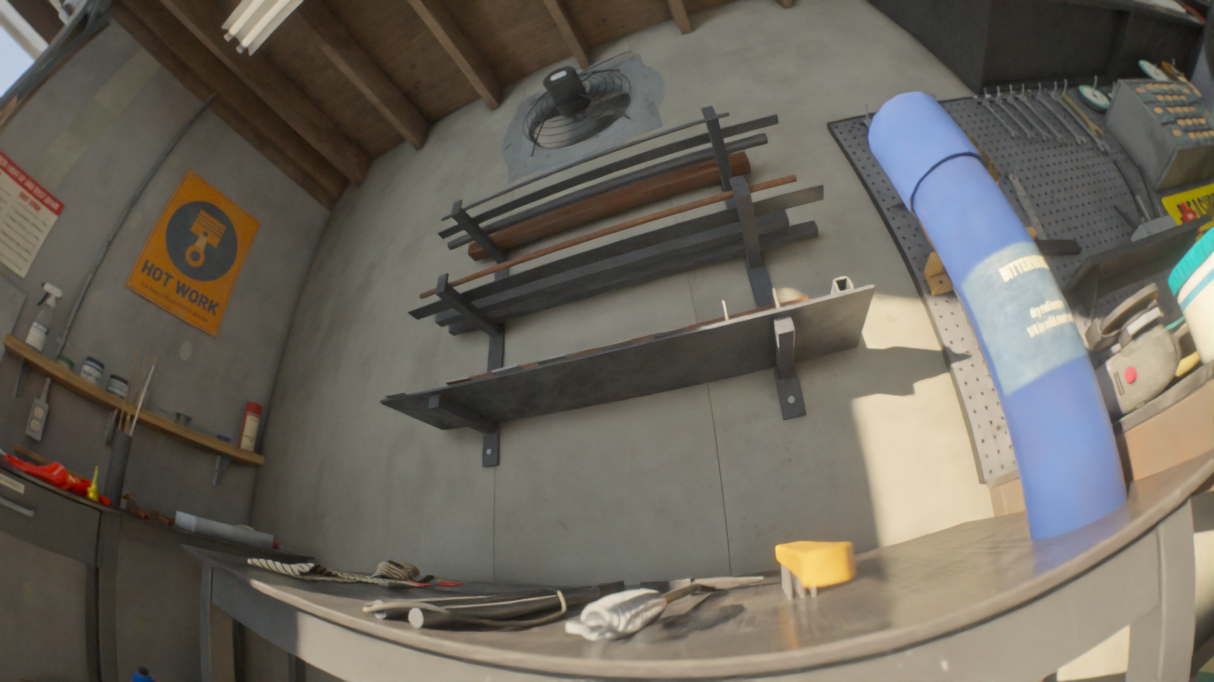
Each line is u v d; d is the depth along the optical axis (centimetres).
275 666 85.4
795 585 30.5
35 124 48.5
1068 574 8.2
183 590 83.8
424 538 85.6
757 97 102.3
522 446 86.0
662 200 99.4
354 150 184.0
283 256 160.2
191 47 107.8
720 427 71.2
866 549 51.7
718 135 78.0
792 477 62.1
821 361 68.0
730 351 64.4
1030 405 17.1
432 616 22.8
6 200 42.6
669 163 88.4
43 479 34.7
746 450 67.5
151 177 99.6
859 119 82.9
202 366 116.4
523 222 108.0
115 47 74.0
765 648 14.5
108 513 46.3
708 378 73.4
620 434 78.5
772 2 122.6
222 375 123.8
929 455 52.9
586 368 67.7
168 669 64.5
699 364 68.1
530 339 97.4
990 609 9.8
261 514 115.9
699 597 36.9
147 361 95.5
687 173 92.0
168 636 70.9
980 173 22.5
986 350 21.8
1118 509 9.6
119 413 80.0
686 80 117.8
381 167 185.2
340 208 186.7
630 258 83.0
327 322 143.0
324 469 109.8
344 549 93.7
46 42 41.9
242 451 113.3
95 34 62.8
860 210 76.0
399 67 153.2
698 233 78.8
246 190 143.8
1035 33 49.7
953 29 66.2
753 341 61.8
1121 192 41.5
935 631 10.7
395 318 123.8
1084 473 12.4
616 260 84.2
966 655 11.0
